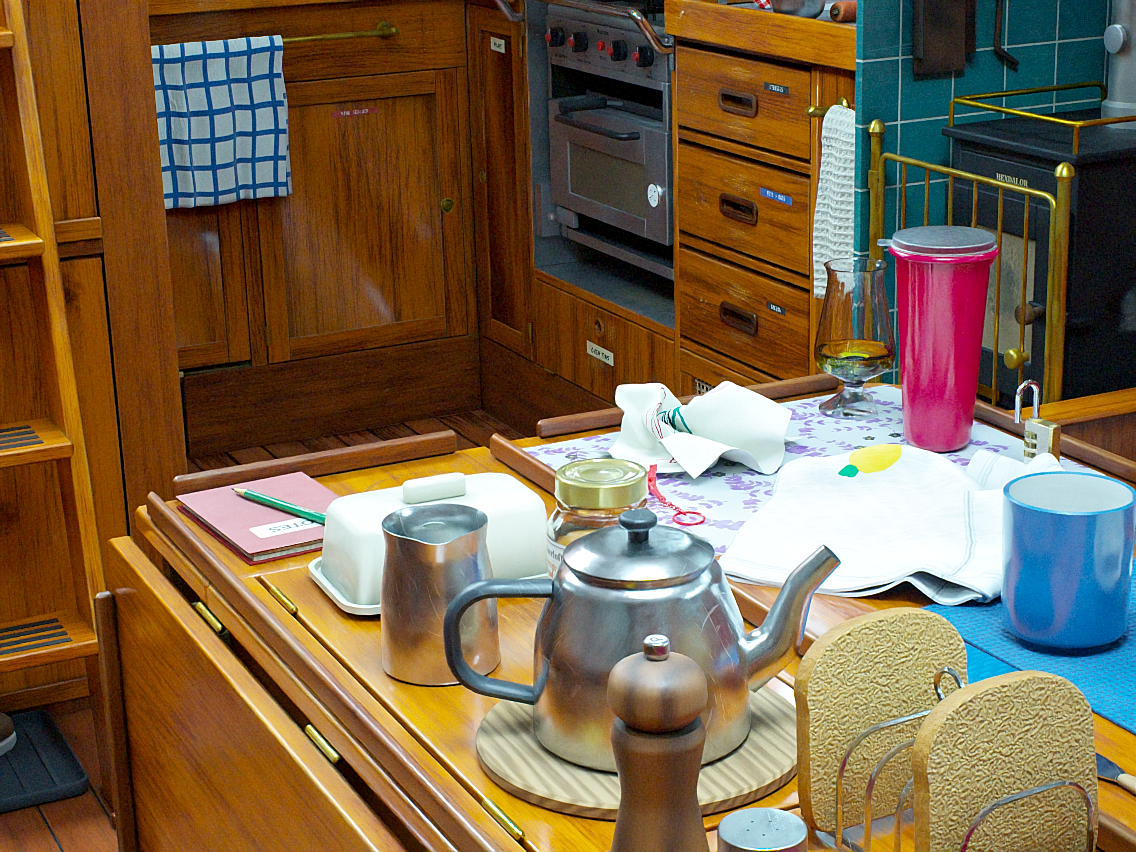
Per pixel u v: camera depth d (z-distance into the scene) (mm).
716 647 1155
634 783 1012
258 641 1383
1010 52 2523
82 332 2918
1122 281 2316
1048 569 1297
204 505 1608
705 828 1123
